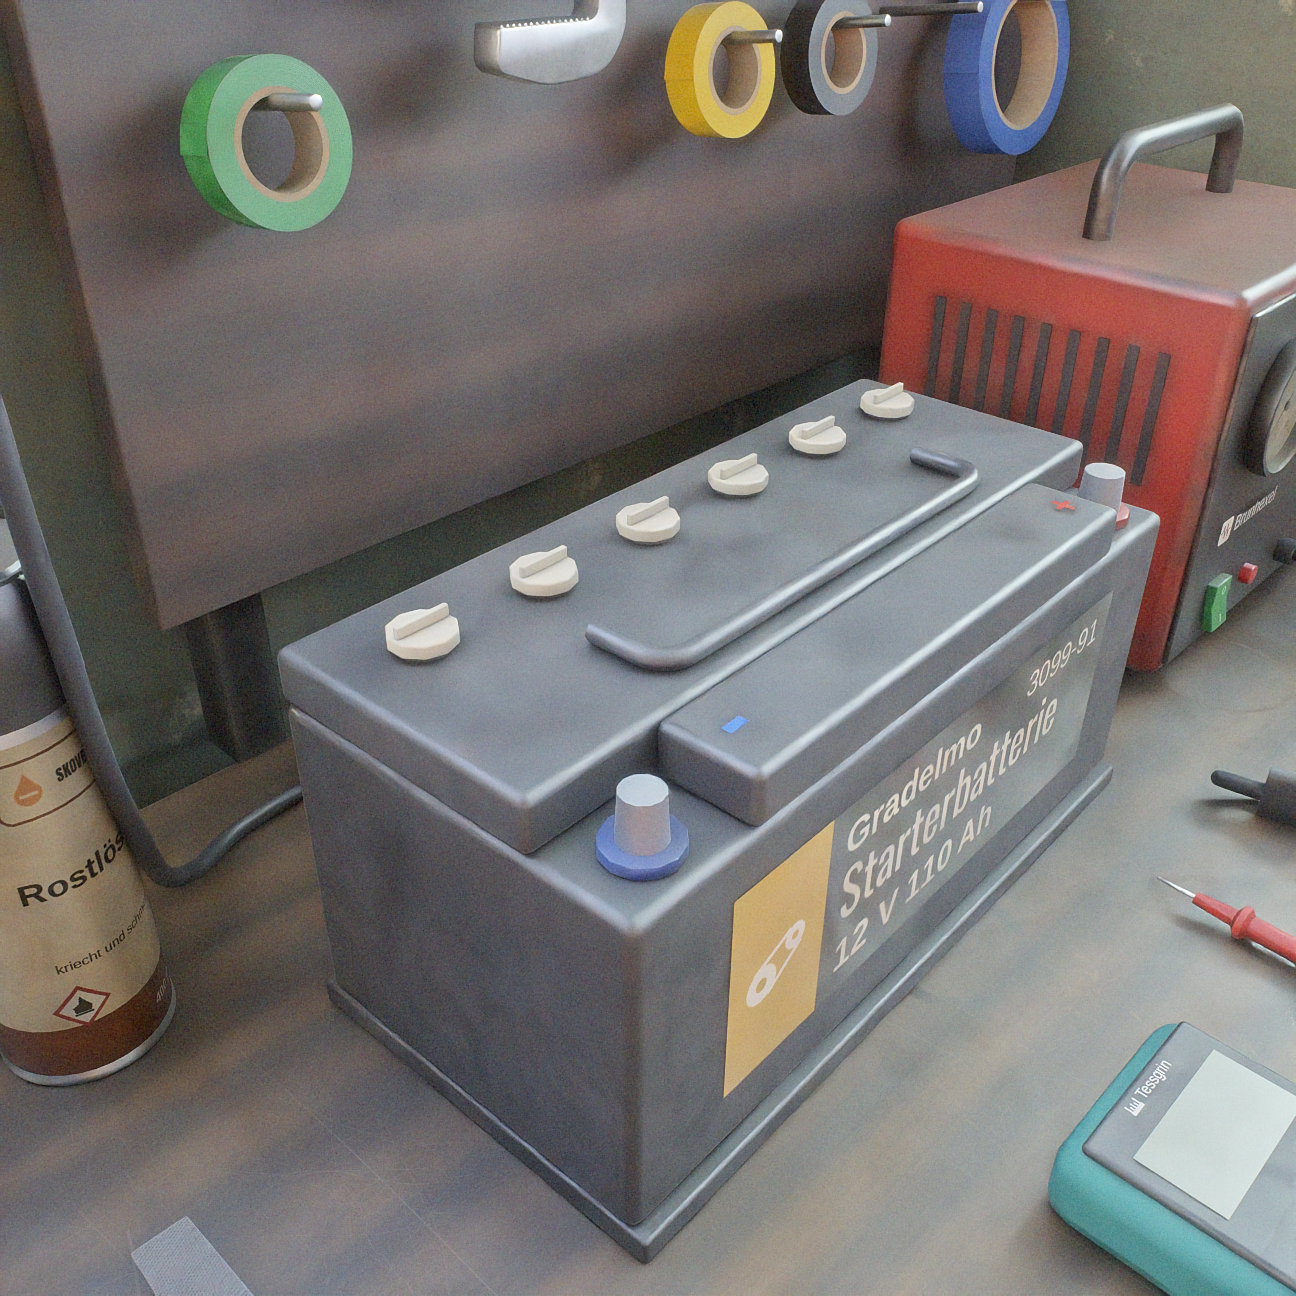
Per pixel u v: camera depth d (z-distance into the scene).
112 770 0.439
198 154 0.467
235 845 0.605
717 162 0.717
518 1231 0.440
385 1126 0.475
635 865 0.367
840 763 0.417
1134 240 0.672
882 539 0.487
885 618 0.450
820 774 0.403
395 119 0.560
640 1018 0.373
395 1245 0.435
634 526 0.491
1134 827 0.622
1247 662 0.747
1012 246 0.666
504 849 0.382
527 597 0.460
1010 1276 0.428
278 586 0.700
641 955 0.360
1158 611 0.687
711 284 0.753
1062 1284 0.426
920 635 0.440
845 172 0.805
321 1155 0.464
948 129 0.869
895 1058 0.503
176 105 0.490
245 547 0.588
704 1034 0.409
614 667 0.422
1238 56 0.910
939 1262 0.432
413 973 0.458
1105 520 0.519
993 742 0.511
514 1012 0.418
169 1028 0.513
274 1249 0.433
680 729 0.394
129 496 0.539
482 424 0.664
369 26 0.535
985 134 0.819
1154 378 0.637
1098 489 0.551
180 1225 0.435
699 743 0.389
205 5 0.483
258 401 0.564
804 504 0.525
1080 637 0.545
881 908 0.485
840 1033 0.498
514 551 0.489
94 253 0.488
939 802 0.490
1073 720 0.580
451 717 0.397
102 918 0.462
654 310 0.726
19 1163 0.460
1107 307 0.640
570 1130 0.425
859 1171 0.461
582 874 0.371
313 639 0.435
